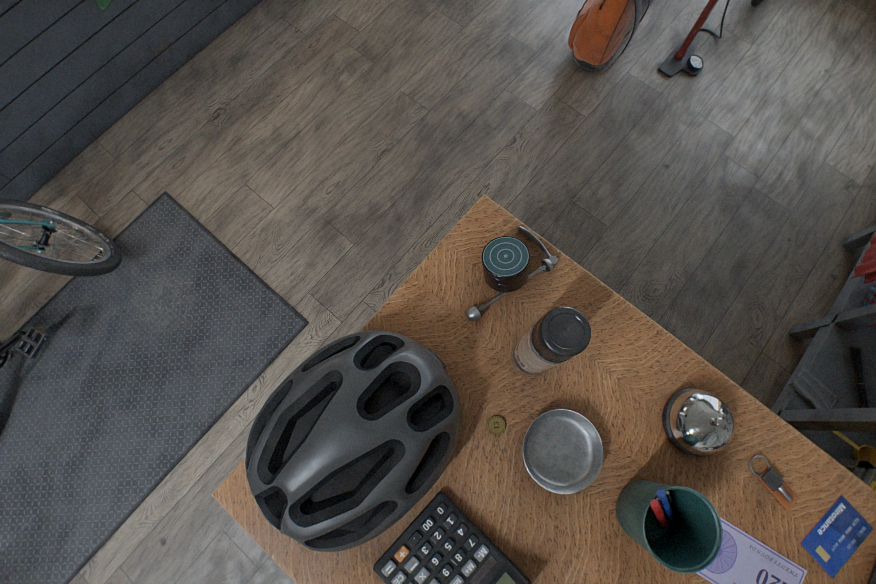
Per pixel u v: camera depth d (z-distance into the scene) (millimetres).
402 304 602
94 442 1582
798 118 1933
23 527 1501
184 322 1704
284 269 1763
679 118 1936
